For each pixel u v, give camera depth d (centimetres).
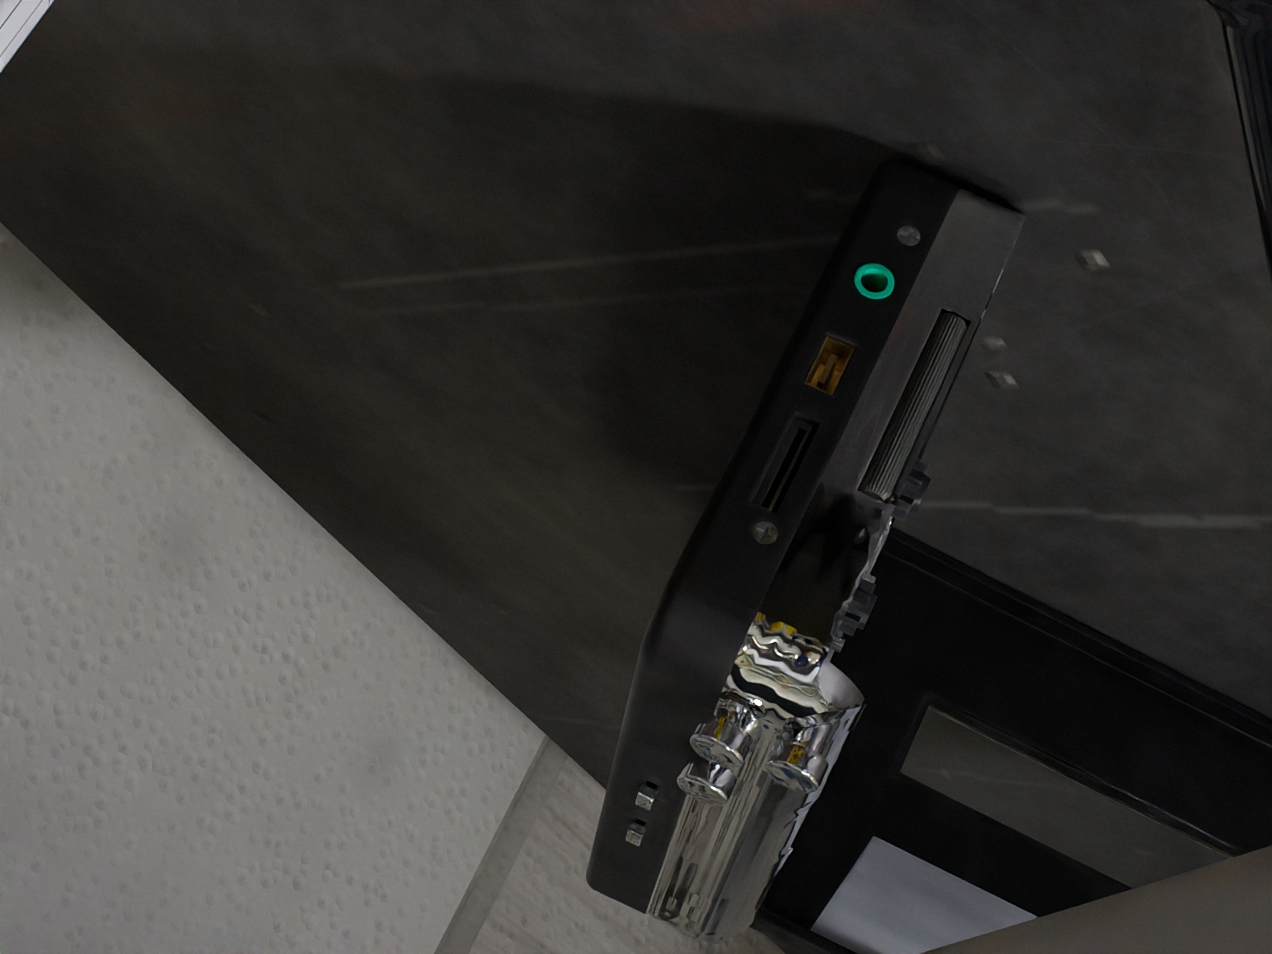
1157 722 41.1
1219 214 30.1
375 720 66.7
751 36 31.3
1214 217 30.2
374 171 38.6
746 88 32.4
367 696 66.5
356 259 41.4
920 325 30.4
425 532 50.3
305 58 36.6
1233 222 30.1
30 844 58.5
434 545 50.7
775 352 37.9
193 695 62.2
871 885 39.0
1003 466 37.8
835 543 28.9
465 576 51.4
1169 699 41.3
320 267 42.3
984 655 41.1
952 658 40.9
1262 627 38.4
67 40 39.3
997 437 37.1
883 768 39.9
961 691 40.7
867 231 30.9
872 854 39.3
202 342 47.2
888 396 29.9
